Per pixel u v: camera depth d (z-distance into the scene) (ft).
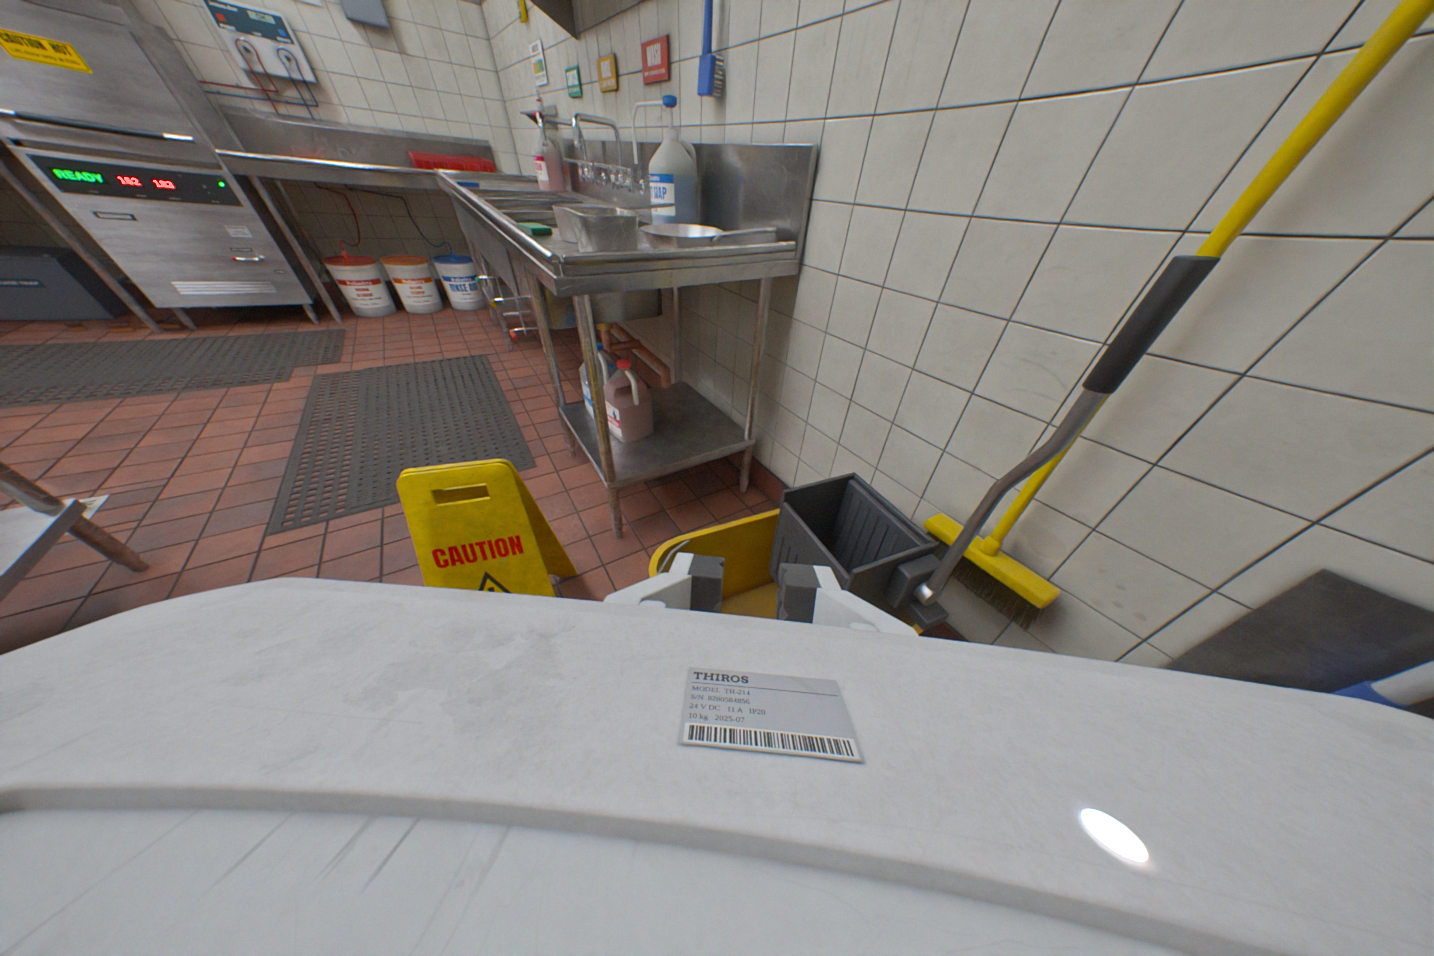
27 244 9.475
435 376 8.360
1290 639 2.146
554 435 6.872
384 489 5.587
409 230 11.777
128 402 7.039
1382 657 1.974
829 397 4.203
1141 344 1.515
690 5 4.352
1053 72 2.252
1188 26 1.915
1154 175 2.062
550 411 7.486
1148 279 2.157
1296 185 1.802
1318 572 2.015
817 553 2.765
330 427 6.721
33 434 6.268
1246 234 1.918
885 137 3.021
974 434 3.065
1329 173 1.749
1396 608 1.905
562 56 7.371
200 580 4.432
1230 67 1.859
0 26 7.151
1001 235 2.592
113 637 0.201
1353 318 1.784
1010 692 0.195
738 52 3.971
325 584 0.252
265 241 9.135
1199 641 2.422
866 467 4.054
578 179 8.244
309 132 10.083
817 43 3.282
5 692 0.173
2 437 6.186
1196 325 2.076
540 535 3.759
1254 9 1.799
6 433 6.259
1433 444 1.748
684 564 0.373
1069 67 2.203
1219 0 1.851
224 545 4.793
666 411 5.785
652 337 7.674
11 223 9.296
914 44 2.735
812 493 3.141
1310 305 1.842
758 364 4.636
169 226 8.545
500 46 10.205
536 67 8.484
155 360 8.206
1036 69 2.300
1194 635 2.429
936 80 2.679
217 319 10.060
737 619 0.239
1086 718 0.185
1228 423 2.087
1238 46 1.836
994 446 2.973
